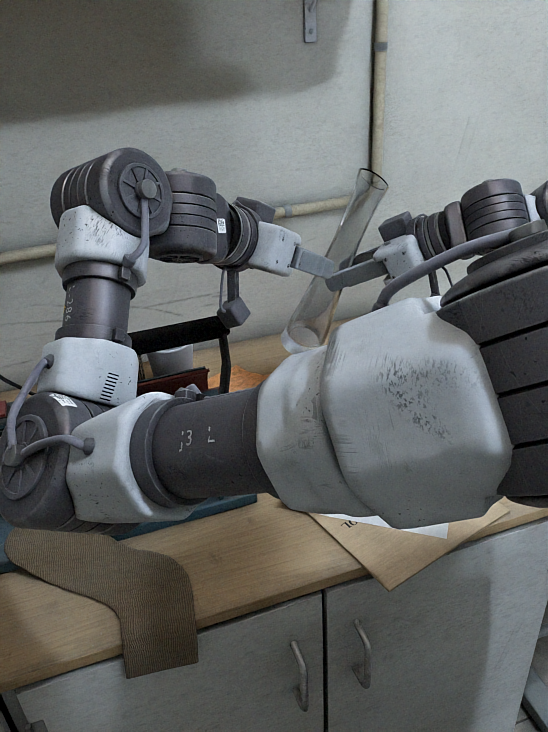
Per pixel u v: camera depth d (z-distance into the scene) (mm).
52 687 715
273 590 770
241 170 1119
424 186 1252
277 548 824
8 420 463
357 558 799
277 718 891
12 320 1115
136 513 411
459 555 845
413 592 852
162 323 1211
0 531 845
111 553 822
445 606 893
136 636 724
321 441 302
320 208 1179
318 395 309
